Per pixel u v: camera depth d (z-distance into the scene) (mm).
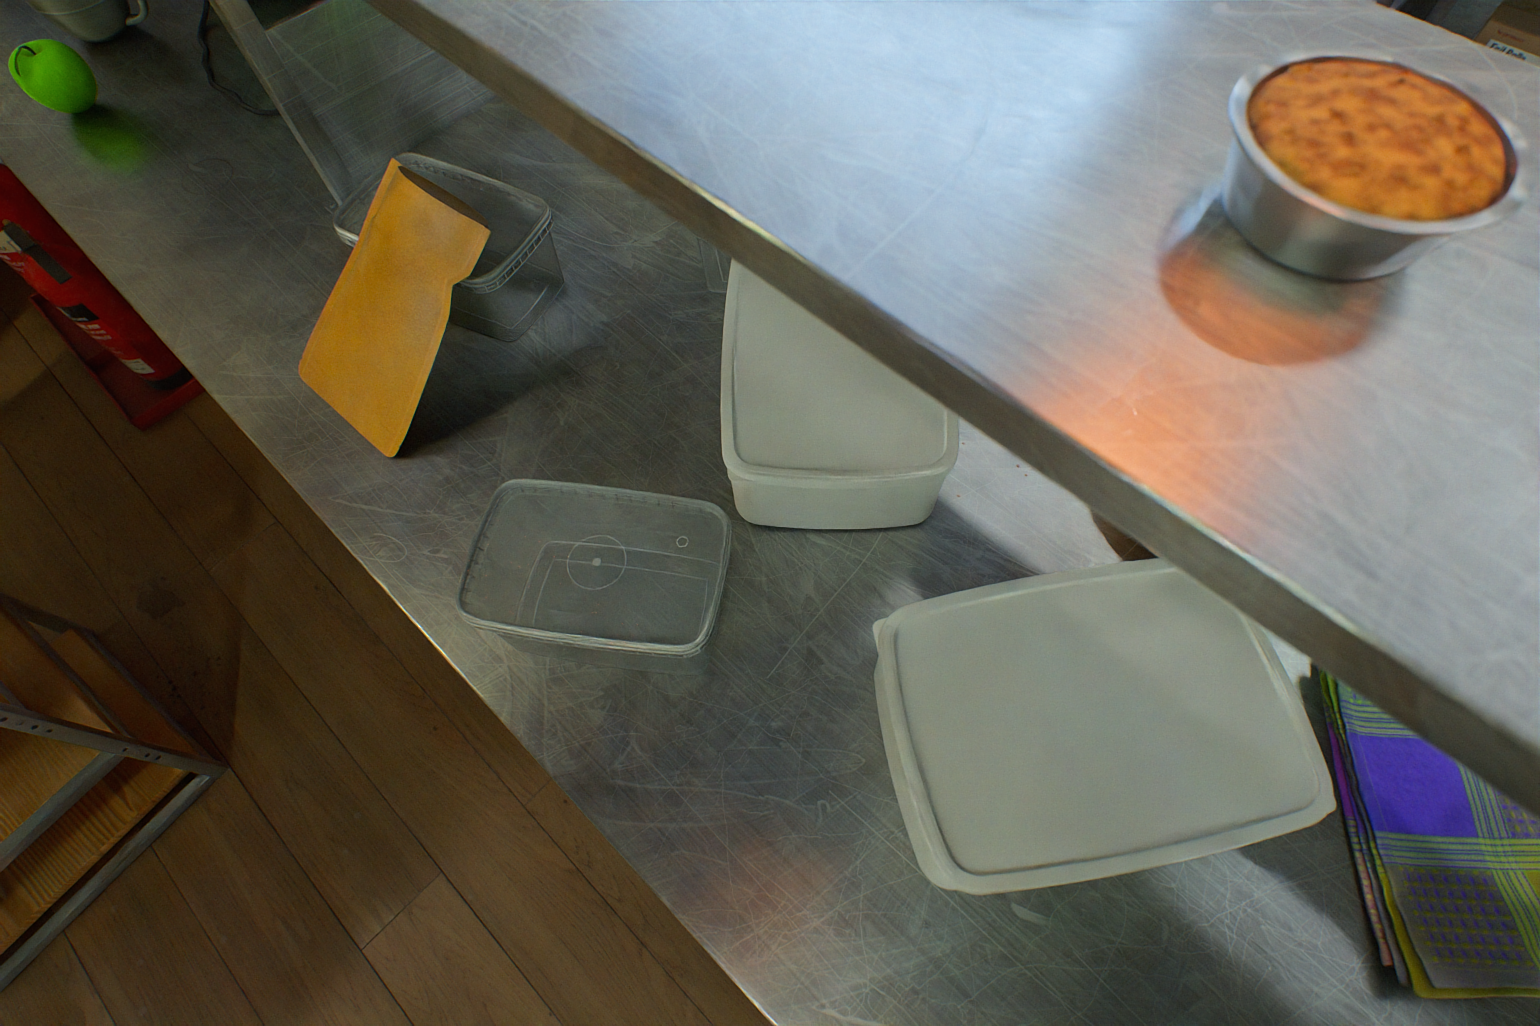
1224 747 518
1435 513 263
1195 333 300
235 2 696
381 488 730
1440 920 545
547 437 756
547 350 807
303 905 1370
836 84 373
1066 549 698
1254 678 539
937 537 704
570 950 1337
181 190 923
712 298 839
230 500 1754
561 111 378
